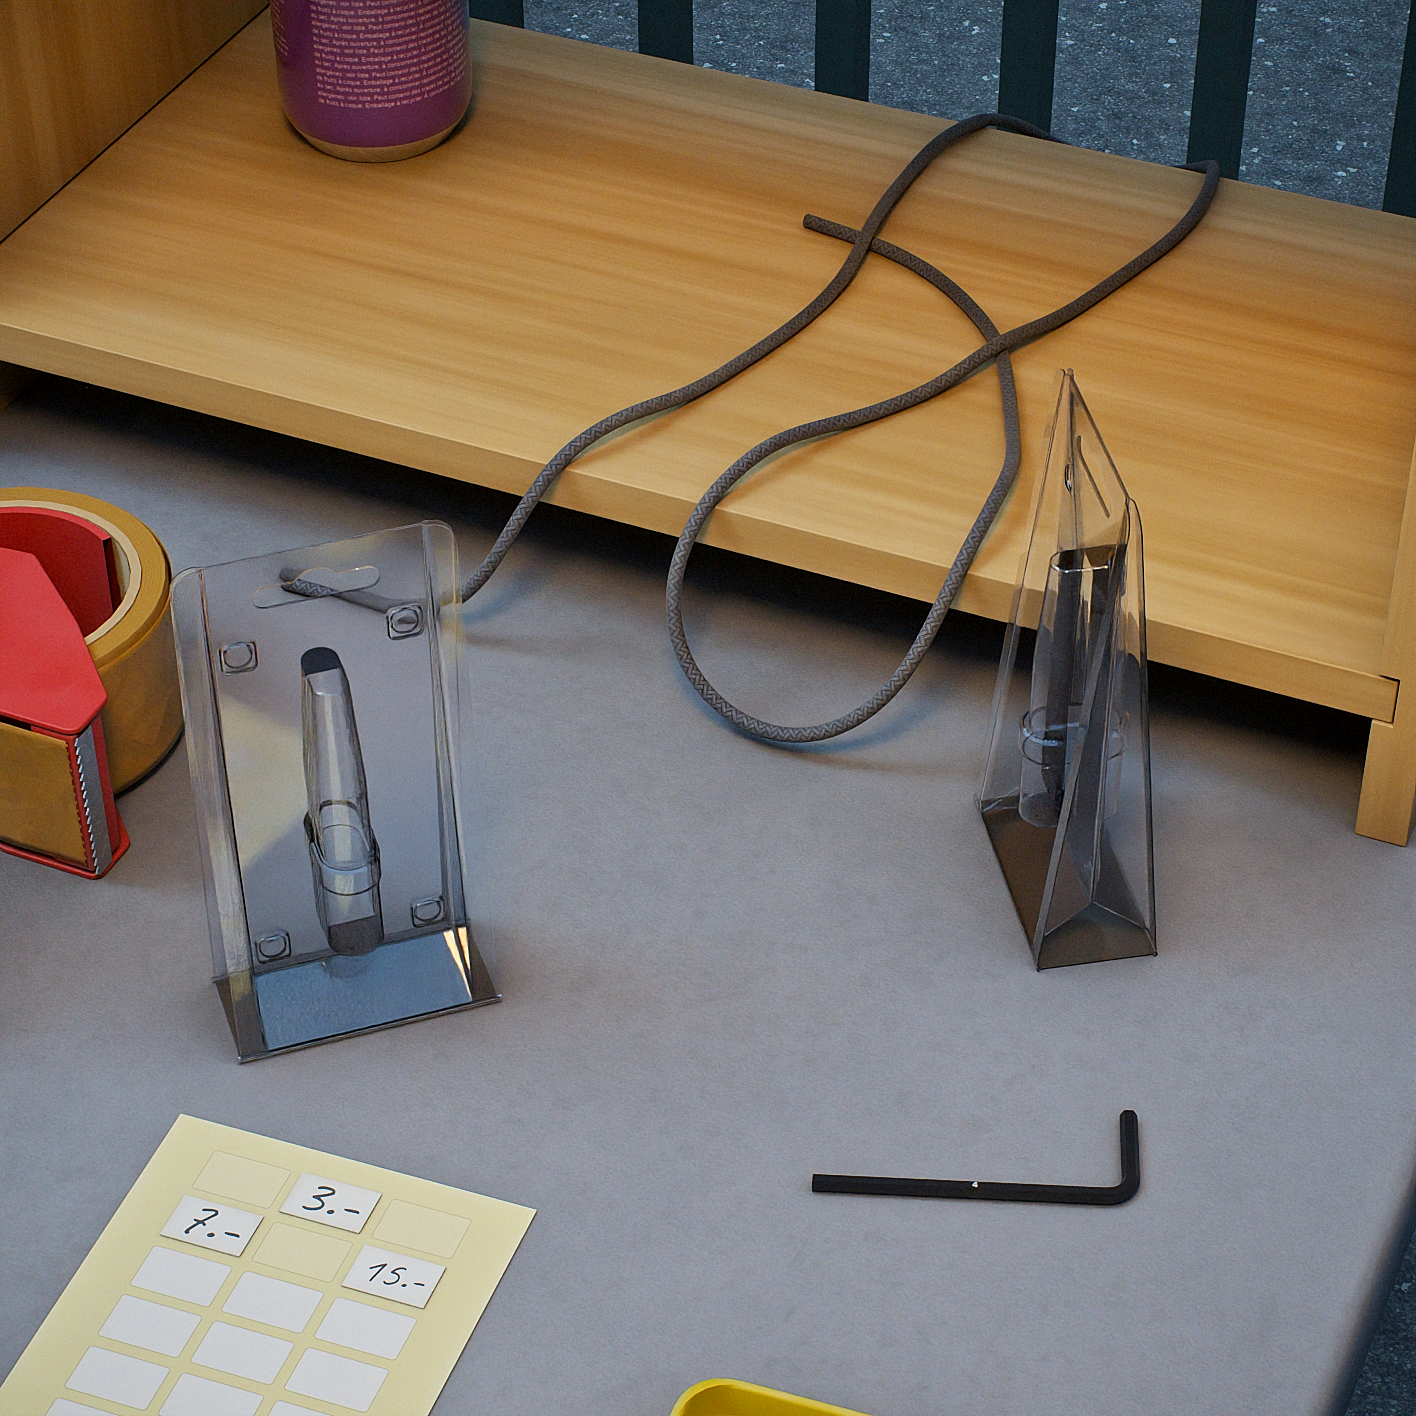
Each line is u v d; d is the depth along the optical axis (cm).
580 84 119.0
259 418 105.3
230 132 116.5
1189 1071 89.8
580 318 107.5
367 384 104.7
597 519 108.8
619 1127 88.4
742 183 113.8
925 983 92.4
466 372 105.2
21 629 95.7
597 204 112.8
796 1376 82.0
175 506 109.5
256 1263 84.8
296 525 108.7
